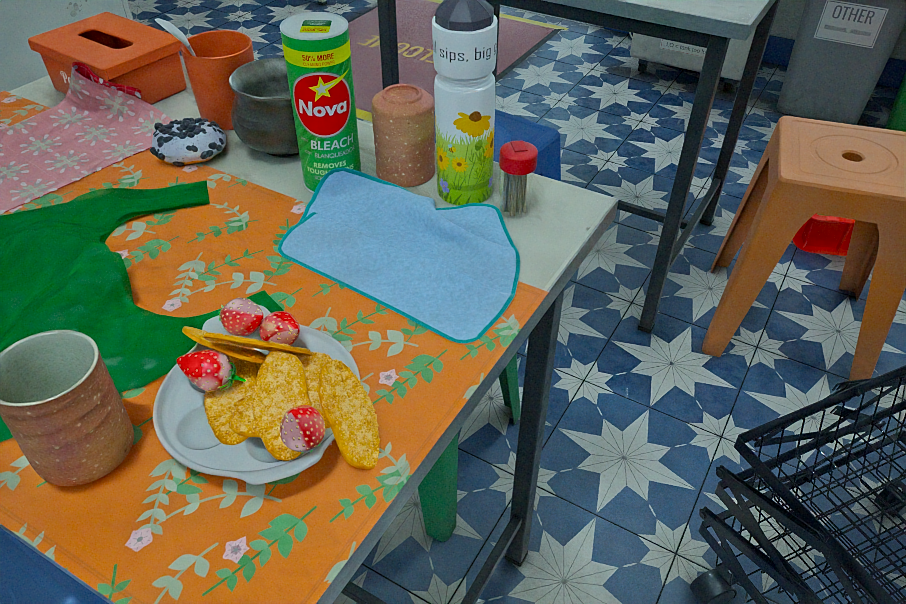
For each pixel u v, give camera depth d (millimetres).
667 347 1687
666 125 2474
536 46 2952
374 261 719
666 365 1645
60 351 522
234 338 540
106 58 913
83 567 486
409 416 582
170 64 971
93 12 2262
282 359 559
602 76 2755
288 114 826
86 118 935
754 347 1689
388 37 1613
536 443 1053
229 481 536
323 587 476
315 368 589
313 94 735
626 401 1565
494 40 697
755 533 1051
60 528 508
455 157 764
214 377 546
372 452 547
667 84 2706
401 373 616
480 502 1378
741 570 1097
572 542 1318
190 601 469
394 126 781
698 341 1703
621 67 2814
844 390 1091
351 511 518
